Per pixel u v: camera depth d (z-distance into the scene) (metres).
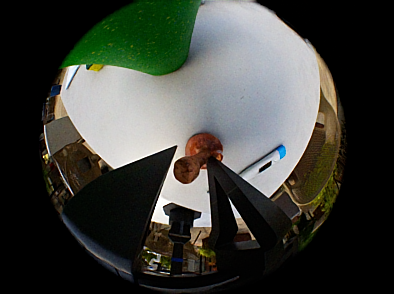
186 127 0.094
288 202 0.619
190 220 0.345
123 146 0.103
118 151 0.106
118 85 0.077
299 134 0.089
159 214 0.449
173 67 0.061
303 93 0.065
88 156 0.475
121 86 0.078
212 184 0.066
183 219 0.334
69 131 0.450
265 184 0.121
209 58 0.069
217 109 0.087
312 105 0.067
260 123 0.089
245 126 0.091
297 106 0.075
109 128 0.095
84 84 0.066
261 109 0.084
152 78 0.077
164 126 0.094
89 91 0.073
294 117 0.082
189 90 0.082
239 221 1.494
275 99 0.078
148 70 0.050
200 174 0.112
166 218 0.464
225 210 0.051
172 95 0.083
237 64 0.069
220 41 0.059
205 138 0.090
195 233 1.732
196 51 0.066
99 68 0.059
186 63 0.072
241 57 0.065
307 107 0.072
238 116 0.088
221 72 0.074
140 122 0.093
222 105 0.085
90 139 0.102
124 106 0.086
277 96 0.076
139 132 0.096
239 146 0.099
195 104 0.086
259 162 0.101
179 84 0.080
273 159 0.093
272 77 0.069
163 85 0.080
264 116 0.086
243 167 0.108
